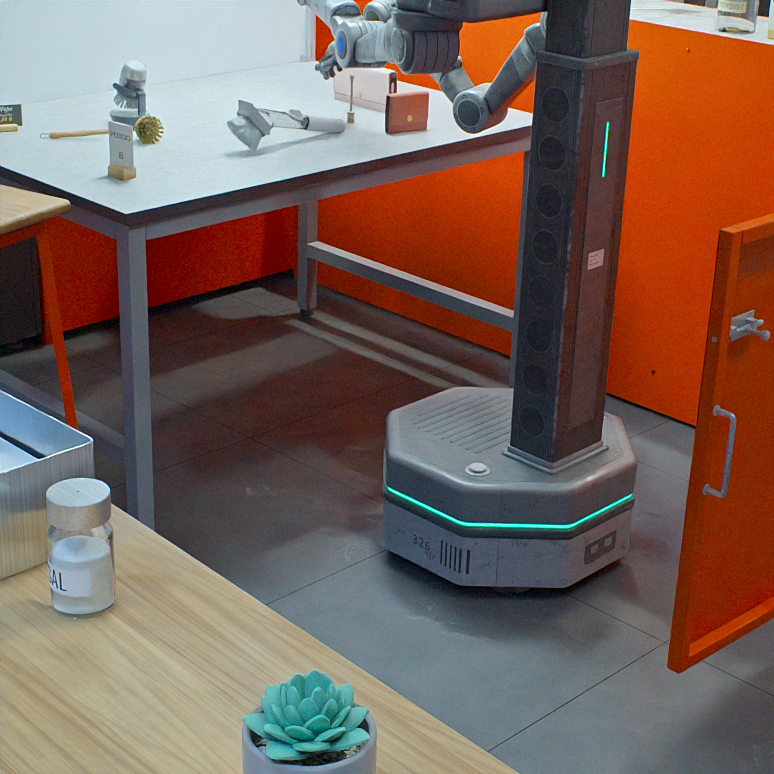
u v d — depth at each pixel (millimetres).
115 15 3728
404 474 3028
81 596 936
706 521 2593
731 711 2701
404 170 3354
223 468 3516
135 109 3463
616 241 2906
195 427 3716
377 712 867
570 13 2684
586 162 2763
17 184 3115
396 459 3038
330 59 3434
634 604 3023
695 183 3605
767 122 3428
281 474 3498
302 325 4370
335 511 3341
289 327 4352
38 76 3629
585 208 2803
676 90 3576
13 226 2702
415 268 4348
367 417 3802
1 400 1078
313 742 740
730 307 2389
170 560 1017
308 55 4178
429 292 4041
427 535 3026
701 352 3718
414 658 2823
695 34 3501
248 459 3563
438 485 2967
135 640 927
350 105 3542
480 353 4216
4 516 971
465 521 2946
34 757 820
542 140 2781
